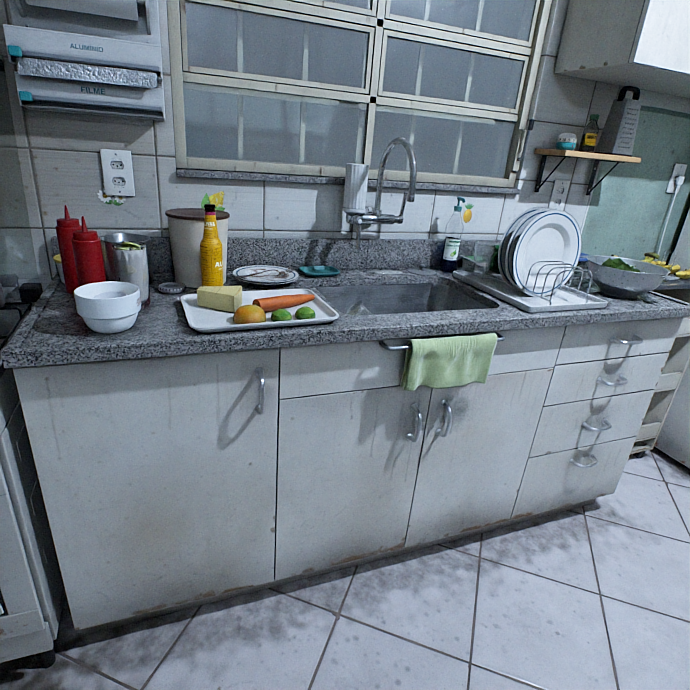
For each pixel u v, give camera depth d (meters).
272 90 1.333
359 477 1.275
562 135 1.590
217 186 1.347
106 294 0.956
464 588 1.464
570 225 1.371
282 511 1.225
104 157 1.214
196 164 1.324
